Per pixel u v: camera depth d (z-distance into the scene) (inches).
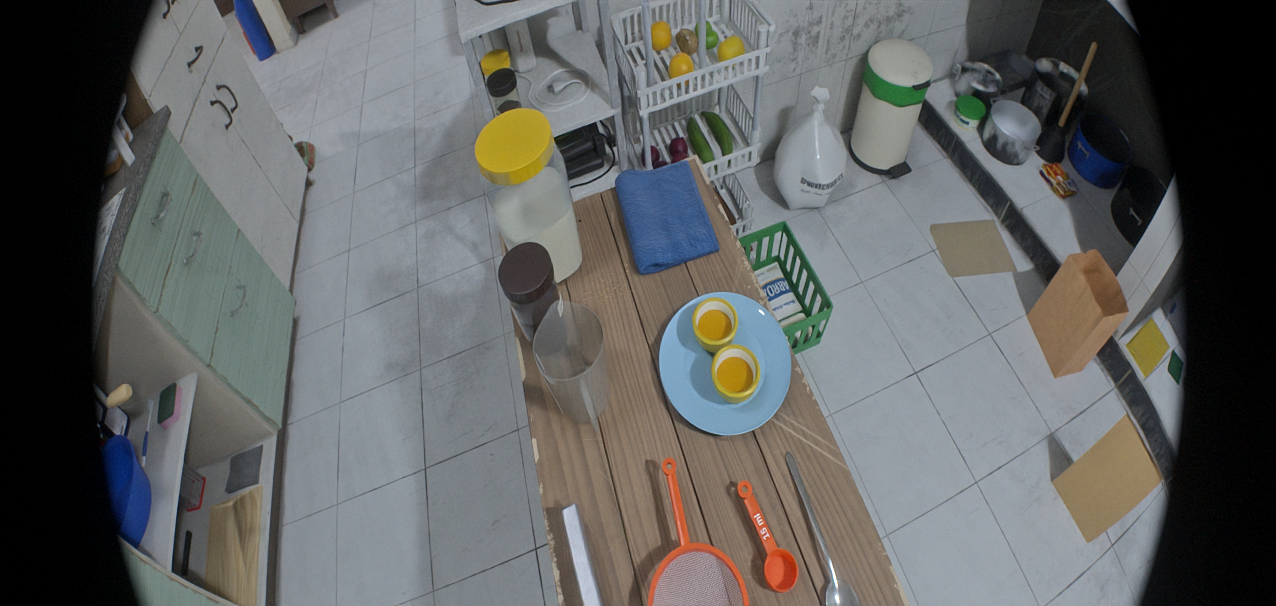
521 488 59.52
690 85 51.75
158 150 48.24
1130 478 42.03
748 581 22.19
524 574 54.64
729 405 26.10
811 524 23.06
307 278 81.07
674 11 60.21
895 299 66.52
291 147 86.65
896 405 59.29
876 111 71.57
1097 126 69.53
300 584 56.06
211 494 58.32
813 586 21.94
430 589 54.73
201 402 53.72
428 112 100.05
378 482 61.73
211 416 55.75
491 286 75.38
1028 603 46.67
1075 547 48.32
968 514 52.06
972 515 51.94
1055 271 62.98
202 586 52.32
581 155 55.00
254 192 71.74
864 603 21.12
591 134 54.28
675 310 29.76
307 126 104.52
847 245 71.81
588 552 22.09
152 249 45.30
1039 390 57.66
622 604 22.30
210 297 54.12
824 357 63.54
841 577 21.77
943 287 66.56
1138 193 64.57
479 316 72.85
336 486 61.99
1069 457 53.14
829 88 76.39
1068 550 48.33
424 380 68.48
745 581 22.20
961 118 75.08
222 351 54.39
